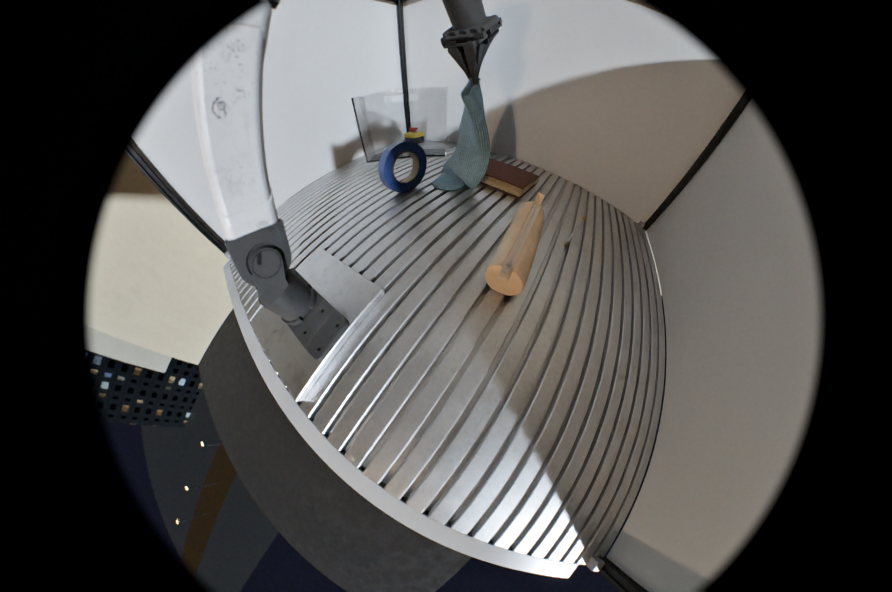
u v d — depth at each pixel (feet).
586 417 0.639
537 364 0.726
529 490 0.514
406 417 0.621
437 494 0.520
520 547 0.373
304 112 0.836
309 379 0.604
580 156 1.352
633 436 0.558
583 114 0.942
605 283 0.951
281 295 0.524
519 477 0.526
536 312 0.832
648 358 0.738
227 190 0.195
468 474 0.534
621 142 0.935
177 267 1.497
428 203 1.212
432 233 1.033
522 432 0.606
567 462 0.554
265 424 2.503
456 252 0.970
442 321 0.794
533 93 1.006
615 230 1.272
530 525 0.429
